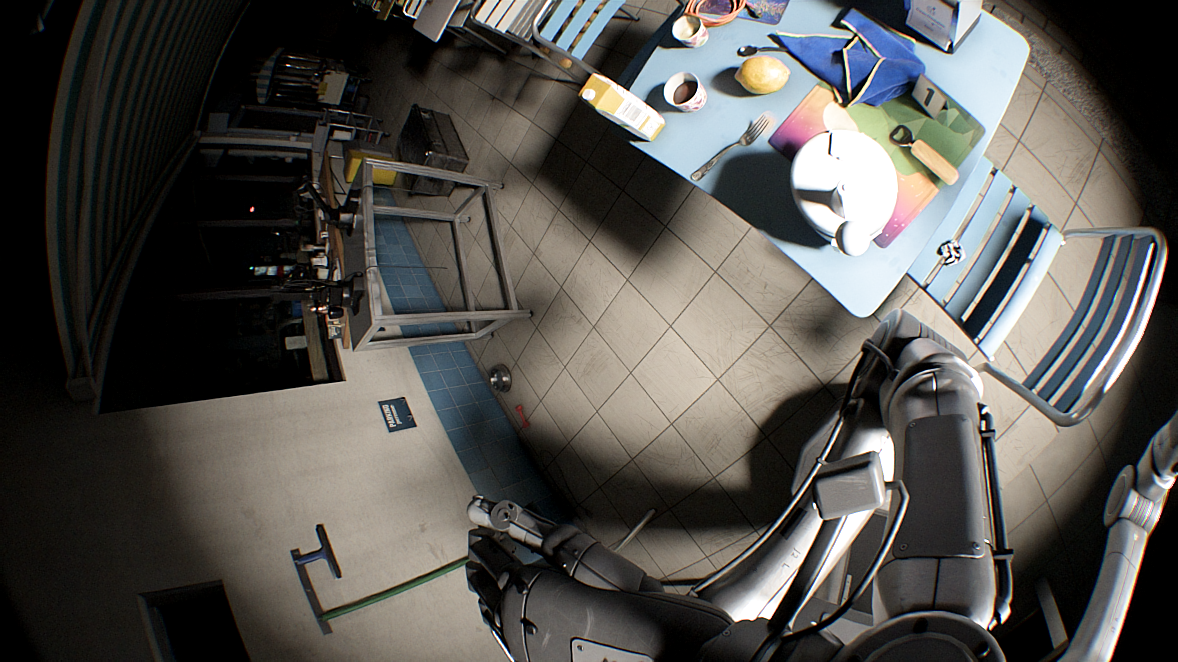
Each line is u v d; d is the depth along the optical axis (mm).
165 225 1595
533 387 2187
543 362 2106
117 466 643
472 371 2529
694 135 647
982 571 68
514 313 2034
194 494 919
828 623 90
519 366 2258
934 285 589
